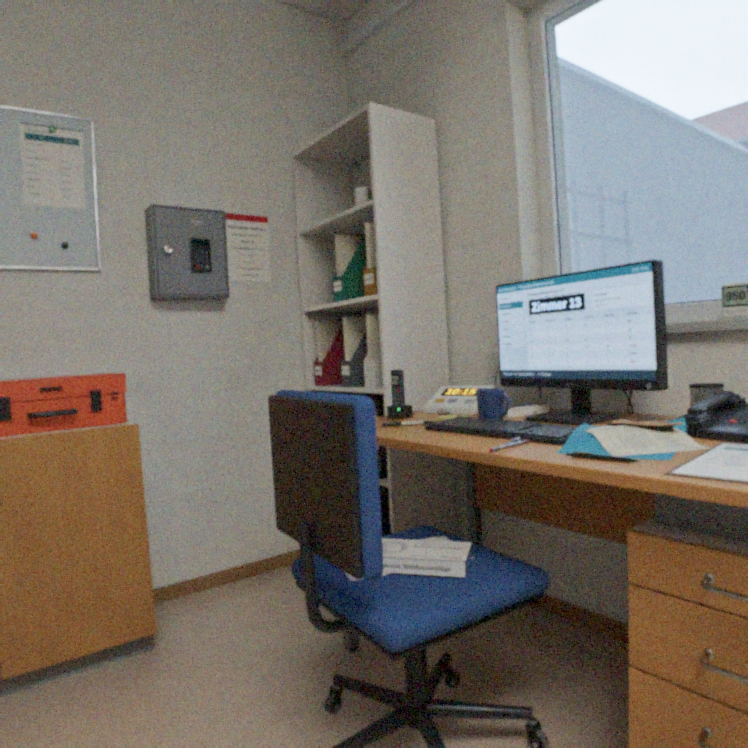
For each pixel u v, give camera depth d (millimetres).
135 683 1629
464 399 1883
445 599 1088
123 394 1759
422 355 2196
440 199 2274
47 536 1594
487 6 1998
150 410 2191
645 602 964
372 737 1204
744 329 1368
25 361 1932
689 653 903
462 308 2216
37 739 1373
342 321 2631
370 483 986
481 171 2085
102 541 1684
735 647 842
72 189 2009
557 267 1991
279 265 2529
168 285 2136
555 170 1985
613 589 1750
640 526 1000
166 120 2225
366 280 2192
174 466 2246
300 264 2556
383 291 2083
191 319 2290
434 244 2237
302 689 1573
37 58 1943
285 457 1221
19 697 1561
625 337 1424
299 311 2590
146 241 2179
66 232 1999
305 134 2609
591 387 1521
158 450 2208
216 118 2351
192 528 2287
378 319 2258
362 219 2331
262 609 2101
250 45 2441
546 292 1623
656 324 1354
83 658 1703
